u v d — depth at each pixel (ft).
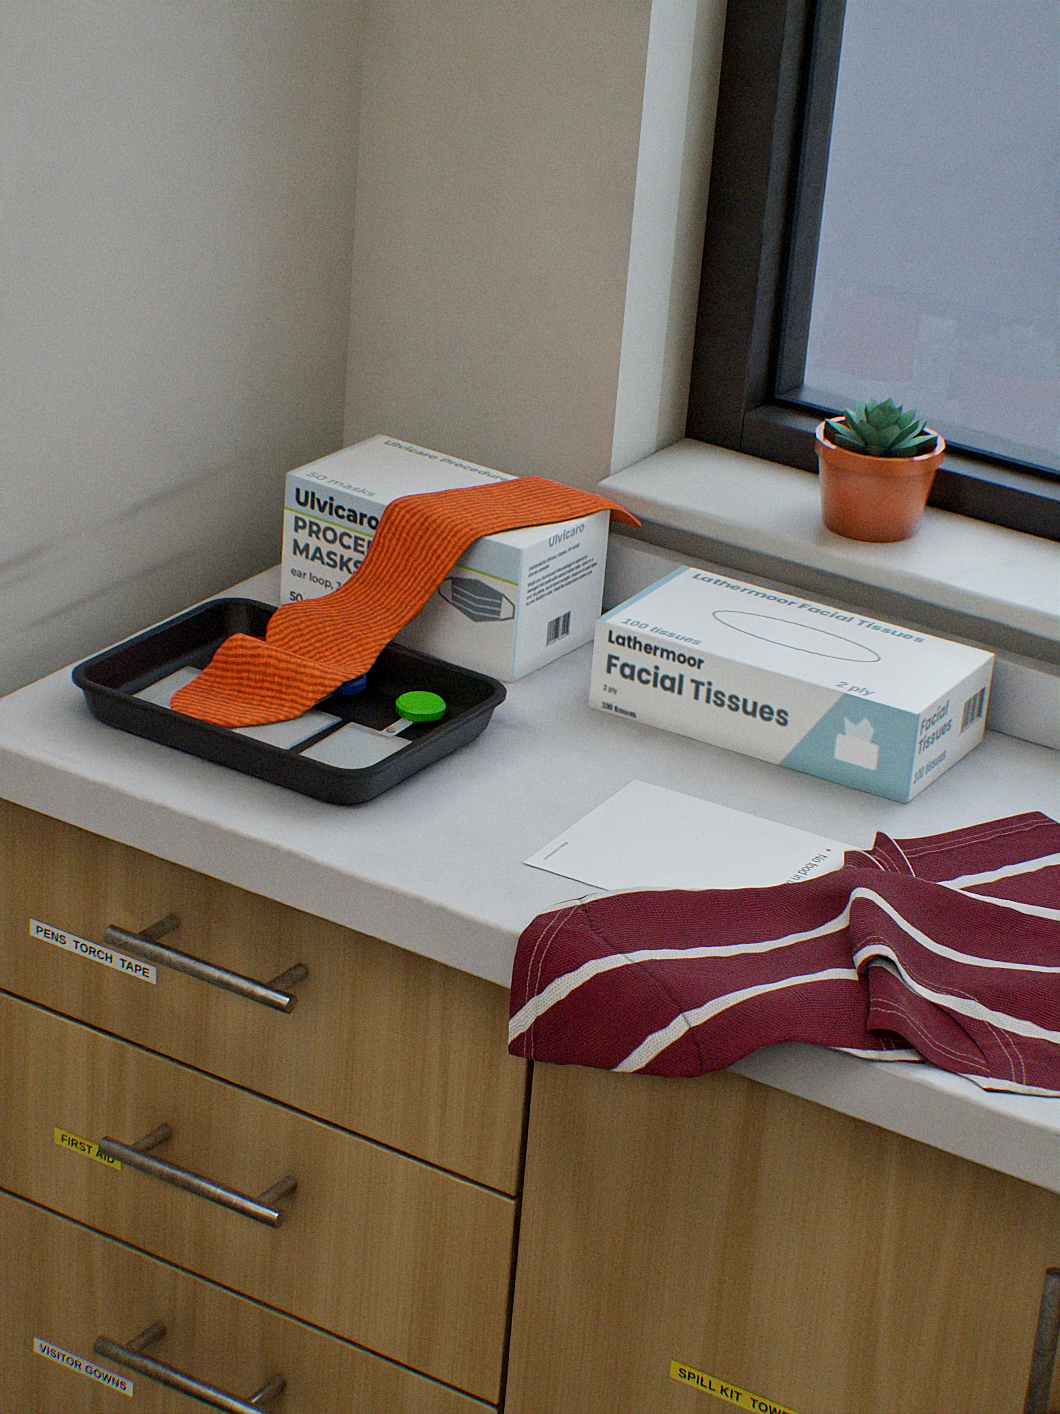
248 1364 7.376
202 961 6.880
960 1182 6.234
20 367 7.122
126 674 7.286
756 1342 6.610
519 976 6.424
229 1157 7.202
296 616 7.460
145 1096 7.275
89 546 7.504
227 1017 7.072
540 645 7.545
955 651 7.309
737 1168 6.496
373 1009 6.852
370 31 7.820
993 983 6.342
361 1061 6.915
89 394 7.347
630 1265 6.715
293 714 7.194
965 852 6.905
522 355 7.890
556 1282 6.832
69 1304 7.616
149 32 7.163
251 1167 7.177
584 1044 6.329
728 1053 6.157
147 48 7.173
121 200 7.247
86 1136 7.411
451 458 7.809
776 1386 6.620
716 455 8.016
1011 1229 6.209
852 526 7.586
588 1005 6.333
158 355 7.516
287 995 6.785
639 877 6.718
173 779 6.958
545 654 7.575
